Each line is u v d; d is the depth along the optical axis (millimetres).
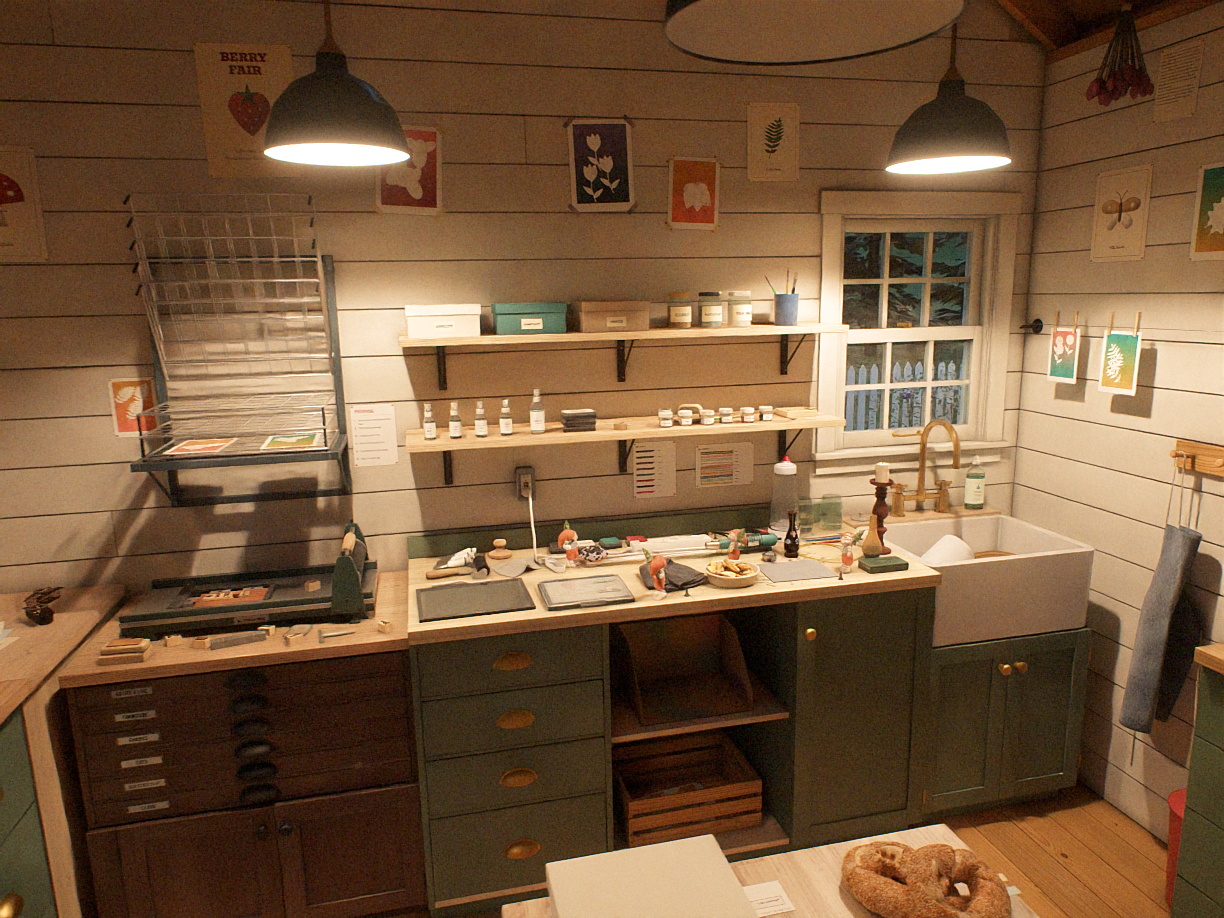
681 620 2633
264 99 2317
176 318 2369
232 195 2344
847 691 2432
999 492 3133
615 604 2215
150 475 2207
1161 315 2474
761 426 2616
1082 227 2742
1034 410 3010
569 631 2205
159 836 2083
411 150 2430
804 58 998
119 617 2106
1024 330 3028
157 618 2128
